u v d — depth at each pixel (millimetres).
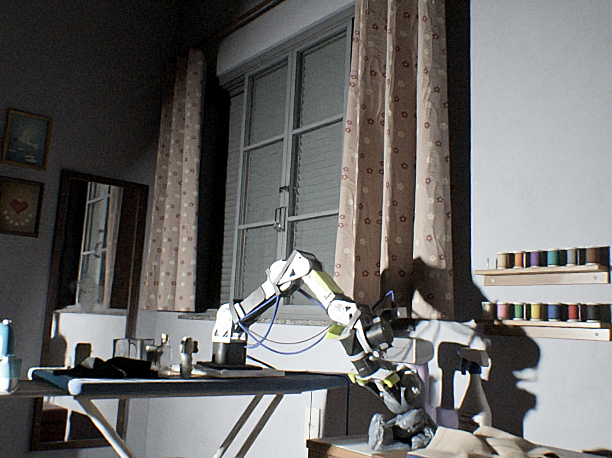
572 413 1489
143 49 3410
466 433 1289
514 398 1613
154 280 3066
